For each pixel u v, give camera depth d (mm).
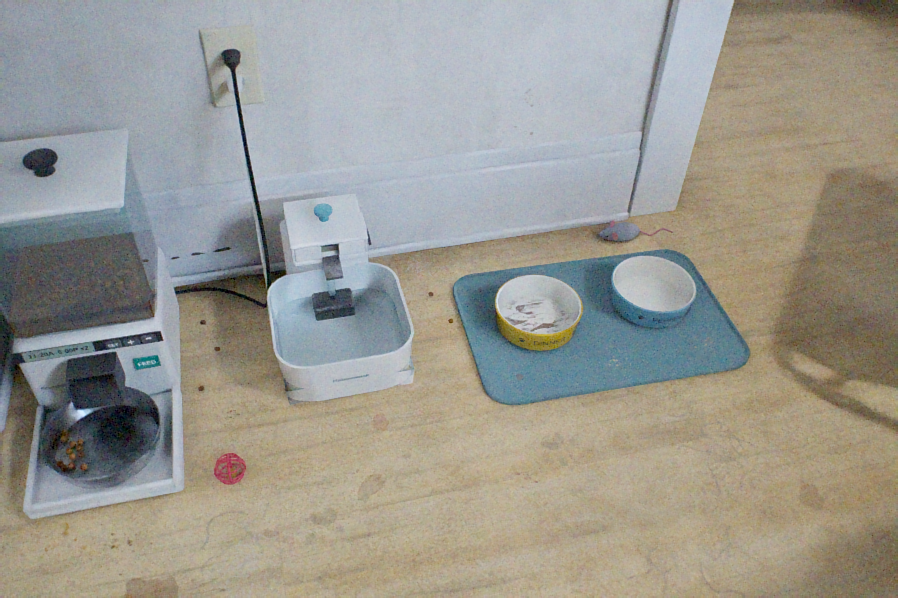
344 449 1032
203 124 1099
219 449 1026
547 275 1284
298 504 971
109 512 955
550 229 1363
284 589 891
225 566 909
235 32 1017
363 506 971
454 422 1069
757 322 1224
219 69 1045
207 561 912
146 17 980
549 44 1152
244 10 1006
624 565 923
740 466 1028
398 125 1181
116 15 969
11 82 991
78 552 915
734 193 1472
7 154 934
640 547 940
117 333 990
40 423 1012
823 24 2032
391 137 1192
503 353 1157
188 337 1169
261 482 992
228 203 1180
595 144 1286
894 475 1023
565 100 1226
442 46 1111
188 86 1056
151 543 924
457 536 945
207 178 1159
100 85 1024
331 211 1083
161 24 991
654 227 1390
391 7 1053
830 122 1671
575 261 1305
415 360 1148
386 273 1172
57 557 910
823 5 2121
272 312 1113
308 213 1105
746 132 1631
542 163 1279
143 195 1140
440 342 1175
